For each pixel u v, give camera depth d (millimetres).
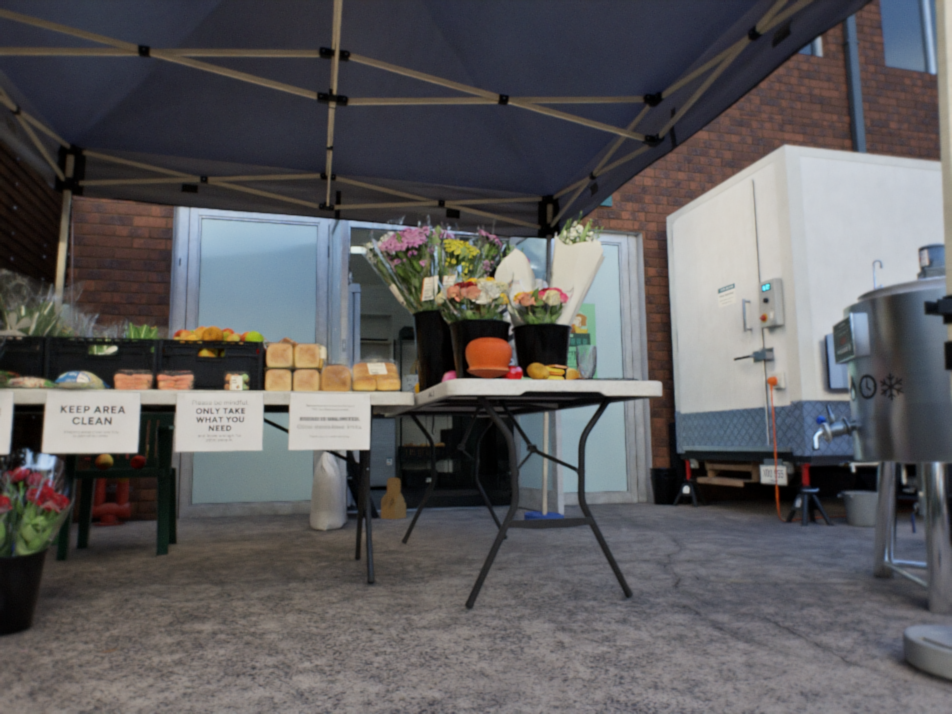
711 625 1994
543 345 2475
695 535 3889
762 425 4701
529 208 4684
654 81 3140
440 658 1715
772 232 4675
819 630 1929
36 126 3532
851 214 4639
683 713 1353
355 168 4326
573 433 5970
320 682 1551
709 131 6563
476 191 4598
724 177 6535
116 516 4740
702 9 2627
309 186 4361
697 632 1923
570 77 3335
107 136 4002
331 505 4312
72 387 2375
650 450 6024
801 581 2598
